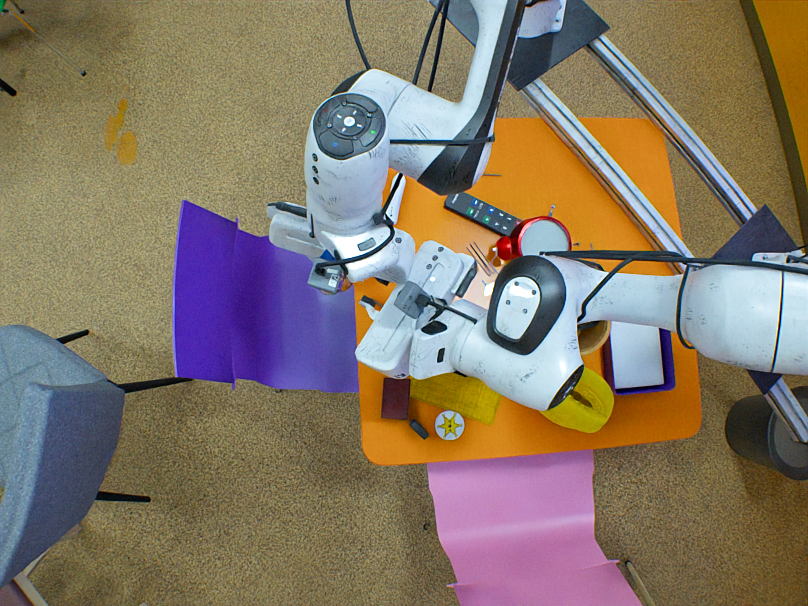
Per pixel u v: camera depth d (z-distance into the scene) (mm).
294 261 1314
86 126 1848
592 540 1158
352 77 536
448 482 1239
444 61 1871
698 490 1656
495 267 1010
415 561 1633
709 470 1665
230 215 1792
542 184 1033
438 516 1223
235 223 1154
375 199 534
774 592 1596
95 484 1206
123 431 1691
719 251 966
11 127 1855
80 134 1844
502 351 589
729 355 445
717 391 1702
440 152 519
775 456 1394
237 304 1170
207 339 1028
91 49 1898
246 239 1207
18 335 1269
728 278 442
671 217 1024
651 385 963
